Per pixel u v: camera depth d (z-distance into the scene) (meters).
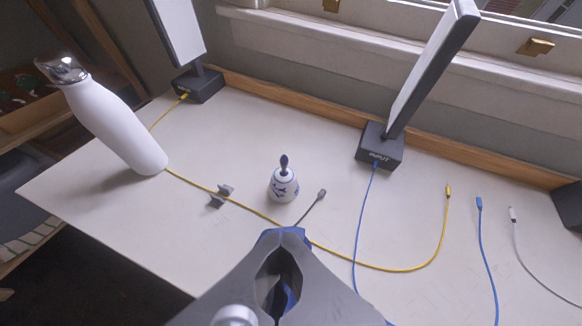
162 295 0.913
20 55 0.912
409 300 0.339
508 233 0.426
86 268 0.956
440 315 0.329
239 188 0.446
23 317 0.835
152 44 0.843
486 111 0.511
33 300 0.871
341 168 0.501
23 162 0.790
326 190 0.459
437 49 0.290
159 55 0.877
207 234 0.382
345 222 0.415
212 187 0.443
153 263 0.346
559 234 0.433
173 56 0.512
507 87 0.434
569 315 0.342
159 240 0.369
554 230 0.438
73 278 0.928
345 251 0.380
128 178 0.442
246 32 0.614
